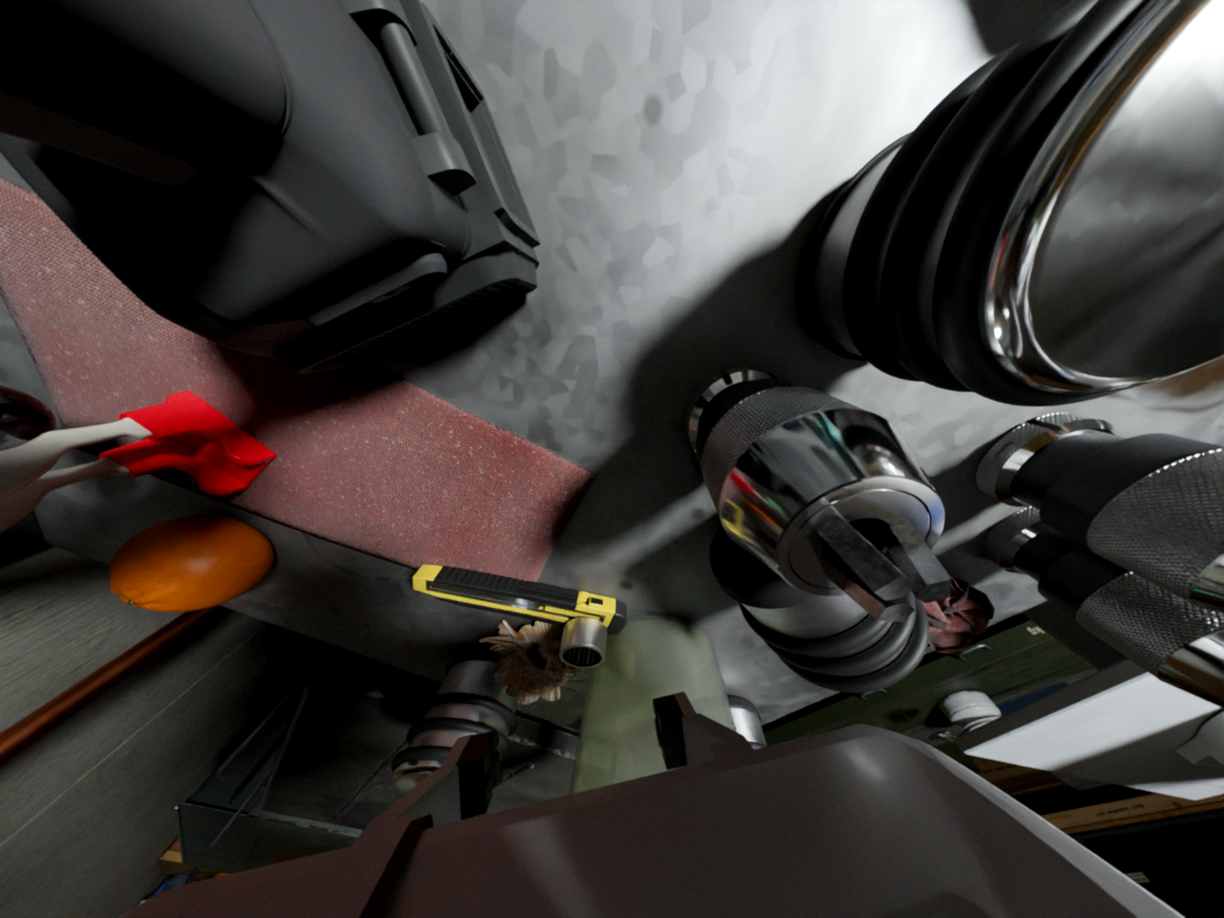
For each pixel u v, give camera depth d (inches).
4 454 3.95
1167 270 1.99
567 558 7.89
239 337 3.13
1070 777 35.66
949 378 3.22
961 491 6.56
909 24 3.47
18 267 4.82
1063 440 5.27
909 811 2.52
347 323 3.42
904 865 2.18
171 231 2.34
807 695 11.08
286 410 5.95
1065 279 2.04
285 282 2.62
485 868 2.46
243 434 6.10
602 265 4.70
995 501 6.67
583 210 4.38
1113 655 10.73
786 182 4.17
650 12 3.48
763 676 10.51
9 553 7.63
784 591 4.49
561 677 8.28
